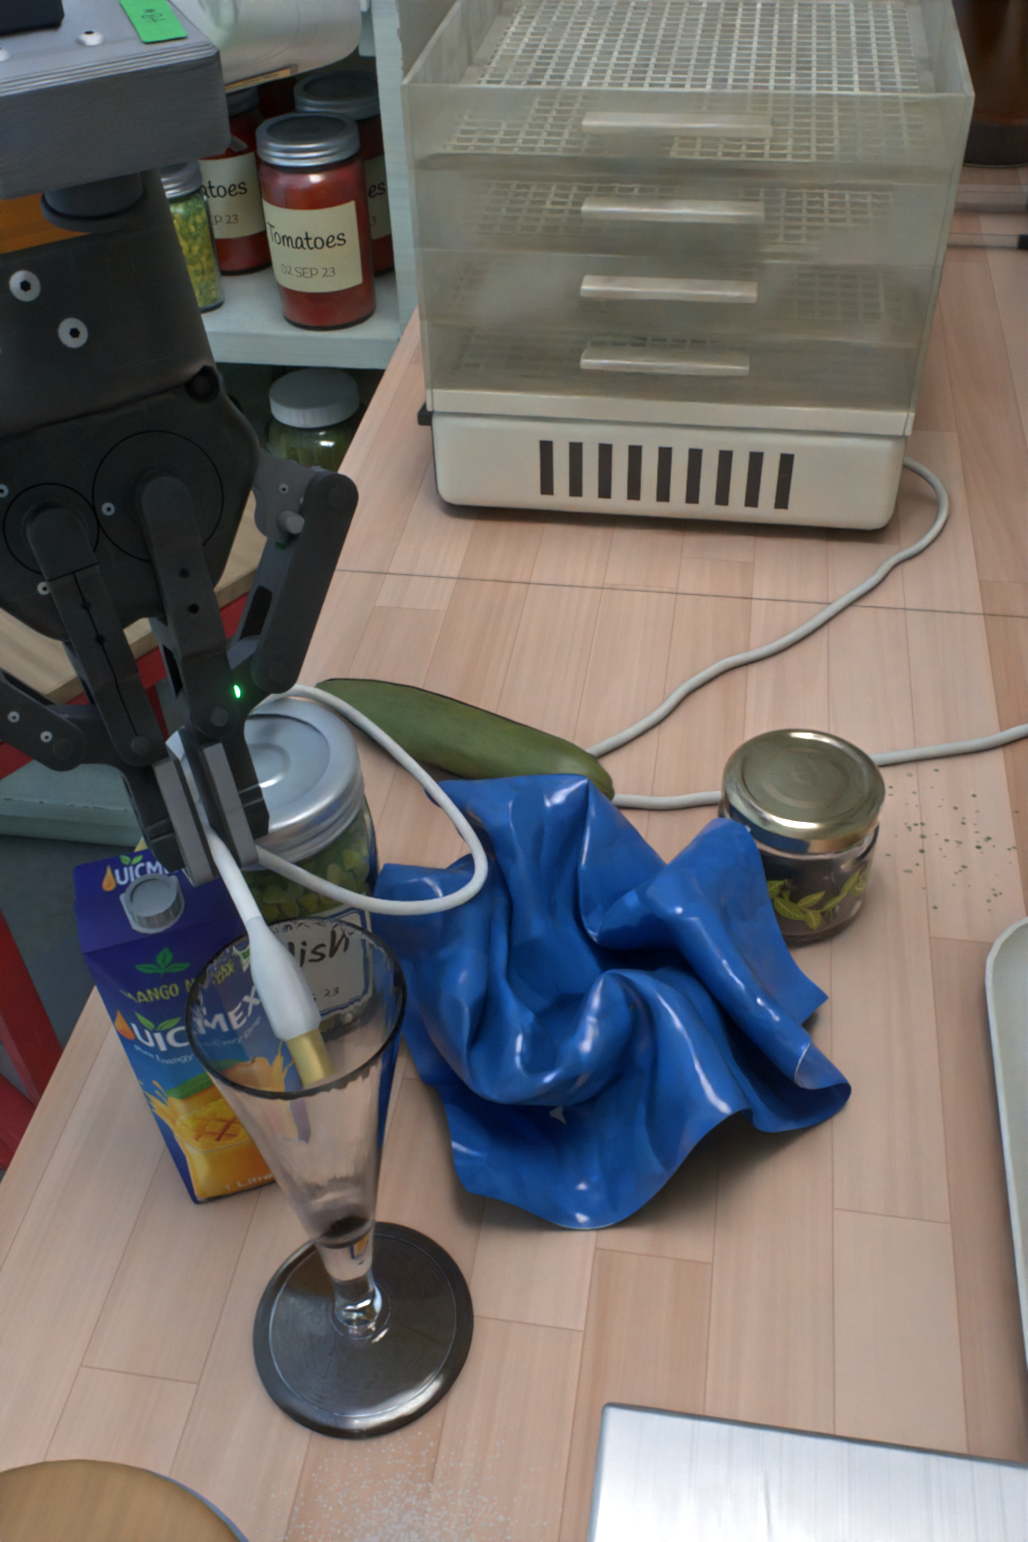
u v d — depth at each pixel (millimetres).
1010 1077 523
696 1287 480
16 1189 515
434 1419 450
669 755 678
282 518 350
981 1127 522
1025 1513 247
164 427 328
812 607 761
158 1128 533
